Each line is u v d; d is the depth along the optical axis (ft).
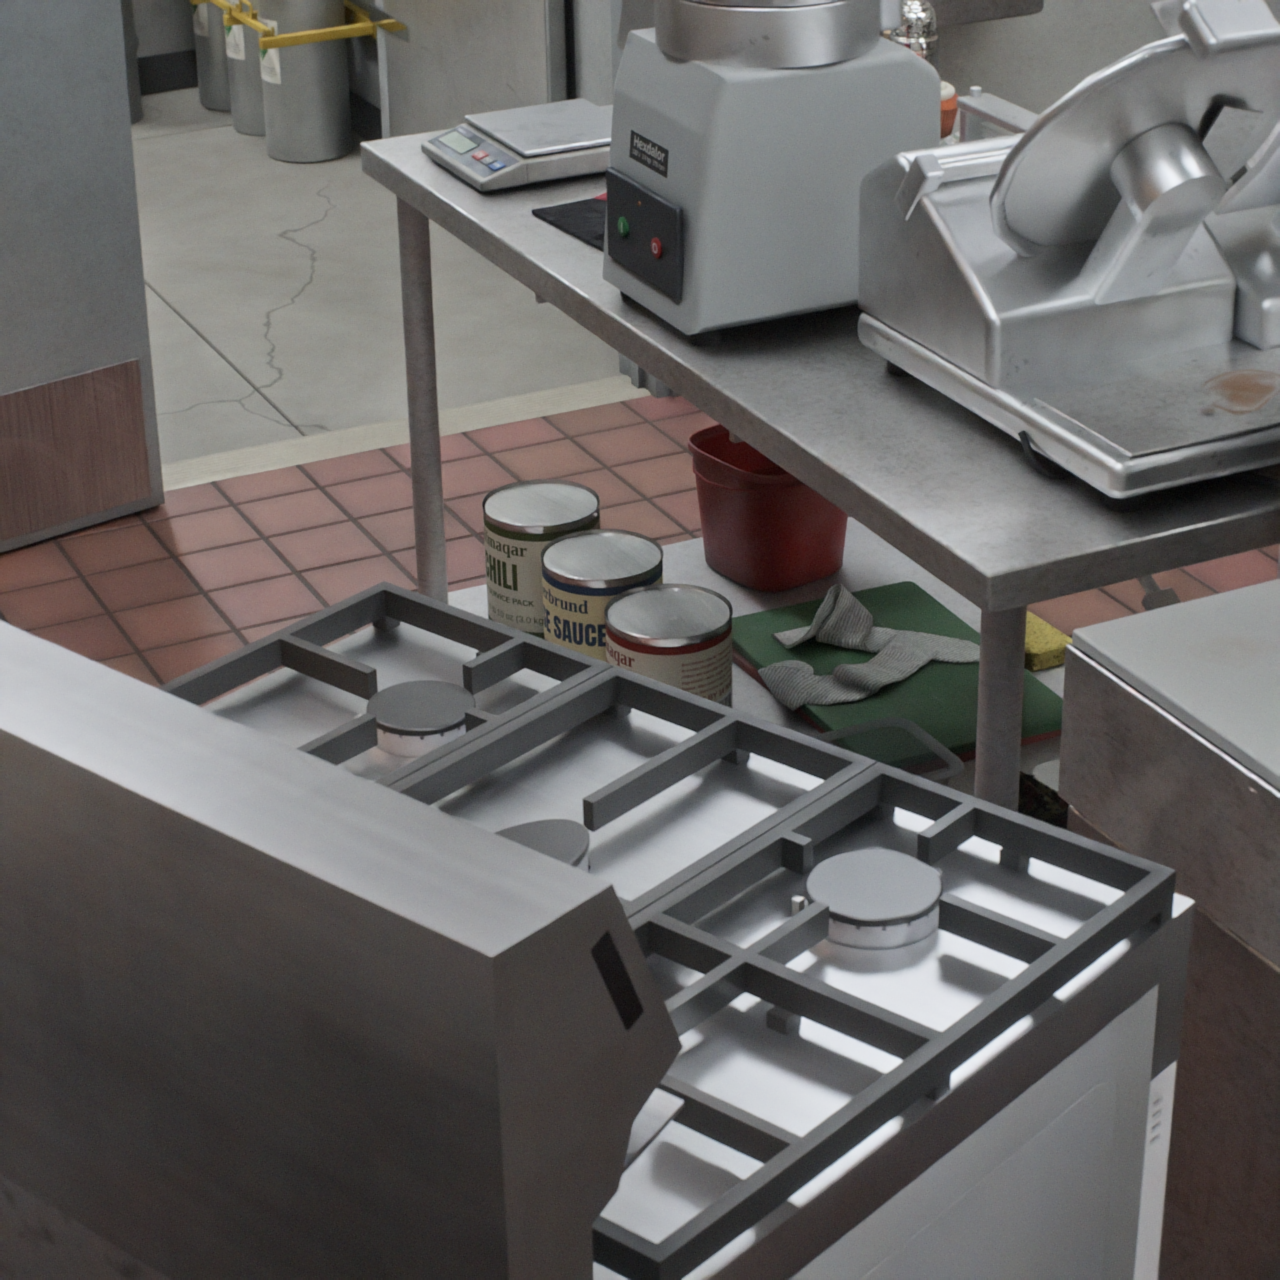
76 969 5.428
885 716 11.901
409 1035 4.796
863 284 9.585
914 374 9.416
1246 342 9.340
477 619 7.660
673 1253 5.246
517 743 7.117
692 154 9.695
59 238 15.274
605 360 18.258
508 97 19.588
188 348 18.616
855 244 10.005
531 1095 4.760
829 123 9.770
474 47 19.952
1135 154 8.675
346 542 15.806
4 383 15.361
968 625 12.655
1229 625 7.923
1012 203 8.796
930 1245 6.003
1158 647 7.809
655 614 11.684
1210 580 15.170
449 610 7.713
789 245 9.888
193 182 21.918
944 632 12.597
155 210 21.303
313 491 16.455
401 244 12.376
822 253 9.960
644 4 10.289
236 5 22.293
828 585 13.253
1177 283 9.178
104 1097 5.528
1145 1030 6.523
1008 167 8.572
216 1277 5.492
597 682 7.318
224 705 7.498
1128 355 9.186
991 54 17.779
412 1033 4.789
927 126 9.949
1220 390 8.922
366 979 4.820
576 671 7.446
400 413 17.509
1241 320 9.321
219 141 22.909
